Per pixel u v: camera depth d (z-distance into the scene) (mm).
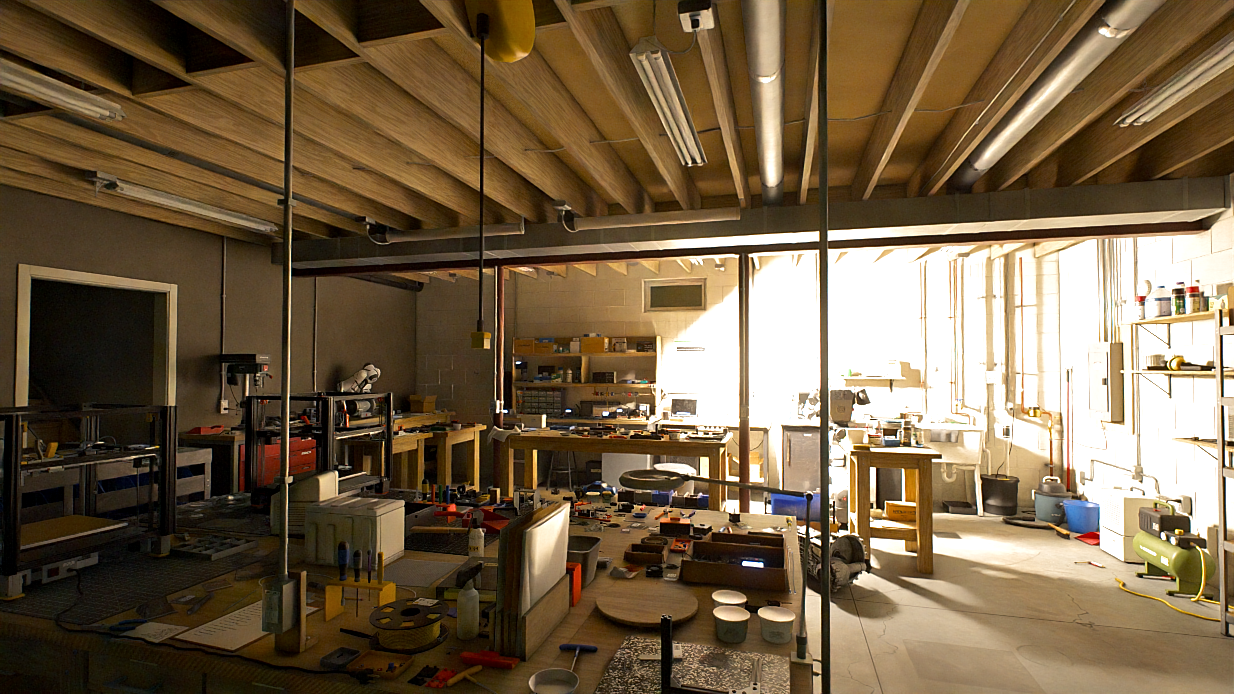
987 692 2650
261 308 5752
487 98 3025
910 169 4225
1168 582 4007
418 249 4954
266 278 5809
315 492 2451
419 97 2494
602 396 7417
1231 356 3760
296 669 1380
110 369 5057
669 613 1640
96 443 2263
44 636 1591
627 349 7340
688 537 2455
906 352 6464
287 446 1465
